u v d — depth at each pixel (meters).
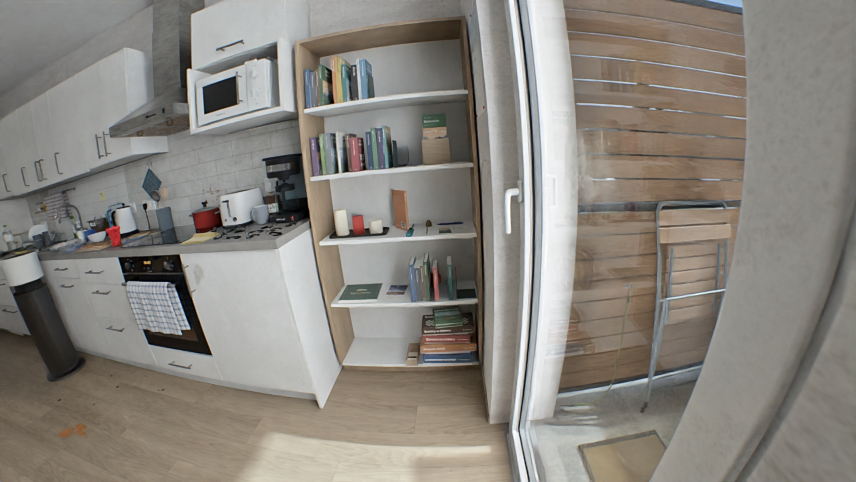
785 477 0.064
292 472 1.057
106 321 1.505
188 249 1.255
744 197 0.156
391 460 1.143
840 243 0.095
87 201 1.934
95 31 1.485
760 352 0.139
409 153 1.658
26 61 1.434
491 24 0.883
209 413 1.347
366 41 1.401
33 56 1.419
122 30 1.529
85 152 1.471
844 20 0.073
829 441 0.053
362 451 1.192
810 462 0.057
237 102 1.268
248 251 1.249
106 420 1.151
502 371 1.219
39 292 1.334
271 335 1.357
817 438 0.057
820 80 0.090
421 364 1.680
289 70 1.323
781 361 0.122
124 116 1.387
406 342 1.901
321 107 1.374
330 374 1.629
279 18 1.216
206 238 1.329
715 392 0.176
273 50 1.348
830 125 0.090
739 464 0.142
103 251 1.324
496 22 0.879
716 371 0.179
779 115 0.119
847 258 0.096
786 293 0.123
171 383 1.546
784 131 0.117
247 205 1.547
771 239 0.135
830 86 0.086
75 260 1.400
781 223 0.127
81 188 1.906
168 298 1.277
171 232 1.629
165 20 1.296
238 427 1.279
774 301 0.131
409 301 1.619
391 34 1.343
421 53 1.508
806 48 0.093
